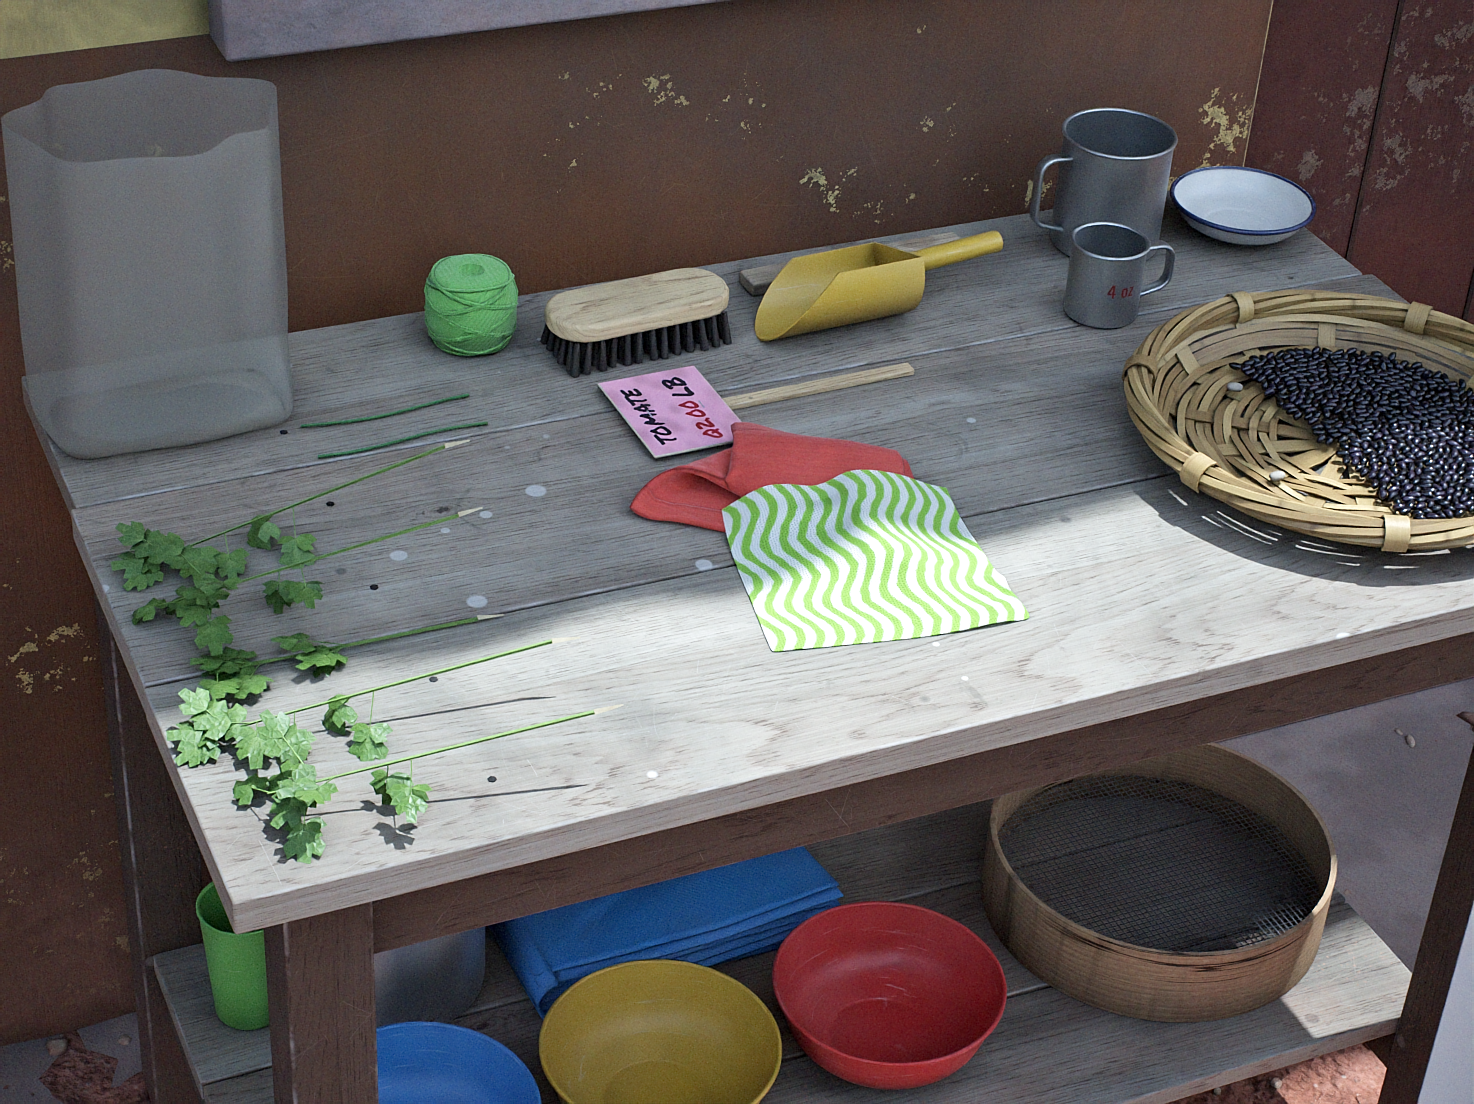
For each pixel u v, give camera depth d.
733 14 2.133
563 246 2.186
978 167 2.318
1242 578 1.857
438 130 2.079
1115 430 2.010
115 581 1.778
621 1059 2.148
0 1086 2.362
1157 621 1.809
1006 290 2.184
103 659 2.099
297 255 2.086
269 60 1.988
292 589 1.733
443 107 2.070
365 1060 1.686
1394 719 2.922
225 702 1.645
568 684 1.714
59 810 2.285
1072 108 2.324
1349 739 2.888
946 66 2.248
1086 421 2.019
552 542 1.845
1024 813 2.407
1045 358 2.094
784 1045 2.183
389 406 1.981
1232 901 2.322
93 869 2.336
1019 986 2.256
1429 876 2.708
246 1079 2.118
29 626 2.169
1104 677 1.753
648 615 1.781
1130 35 2.306
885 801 1.781
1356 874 2.704
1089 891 2.361
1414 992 2.220
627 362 2.046
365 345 2.053
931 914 2.224
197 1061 2.131
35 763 2.247
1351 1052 2.496
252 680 1.686
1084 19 2.278
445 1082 2.094
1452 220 2.696
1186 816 2.416
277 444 1.930
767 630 1.772
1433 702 2.952
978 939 2.199
